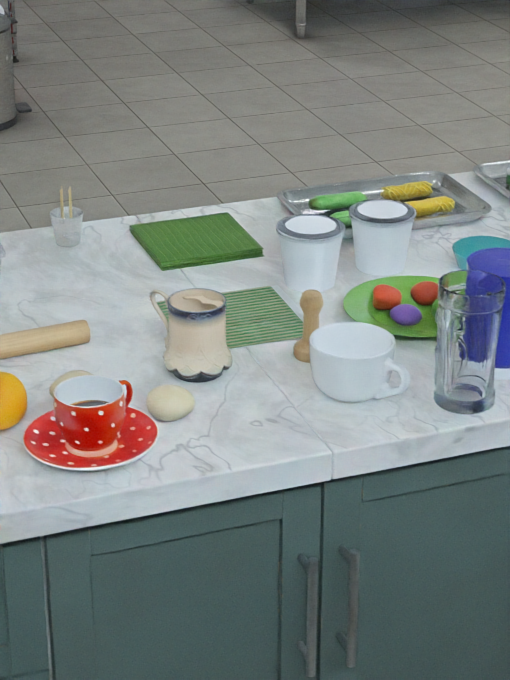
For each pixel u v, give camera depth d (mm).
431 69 6220
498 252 2027
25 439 1830
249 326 2149
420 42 6573
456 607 2068
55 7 7077
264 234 2451
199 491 1808
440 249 2399
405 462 1895
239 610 1943
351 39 6612
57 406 1801
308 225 2247
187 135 5491
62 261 2354
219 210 2542
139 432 1864
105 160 5258
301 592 1955
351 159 5274
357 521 1940
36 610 1828
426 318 2173
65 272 2317
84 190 5005
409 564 2009
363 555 1976
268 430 1895
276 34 6679
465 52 6439
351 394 1931
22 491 1769
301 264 2233
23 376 2020
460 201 2567
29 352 2066
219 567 1905
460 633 2089
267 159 5271
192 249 2364
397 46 6517
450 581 2045
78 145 5393
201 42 6563
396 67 6244
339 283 2285
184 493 1802
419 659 2083
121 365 2048
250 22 6853
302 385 2000
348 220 2460
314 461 1848
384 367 1926
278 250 2394
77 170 5170
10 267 2333
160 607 1899
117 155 5303
